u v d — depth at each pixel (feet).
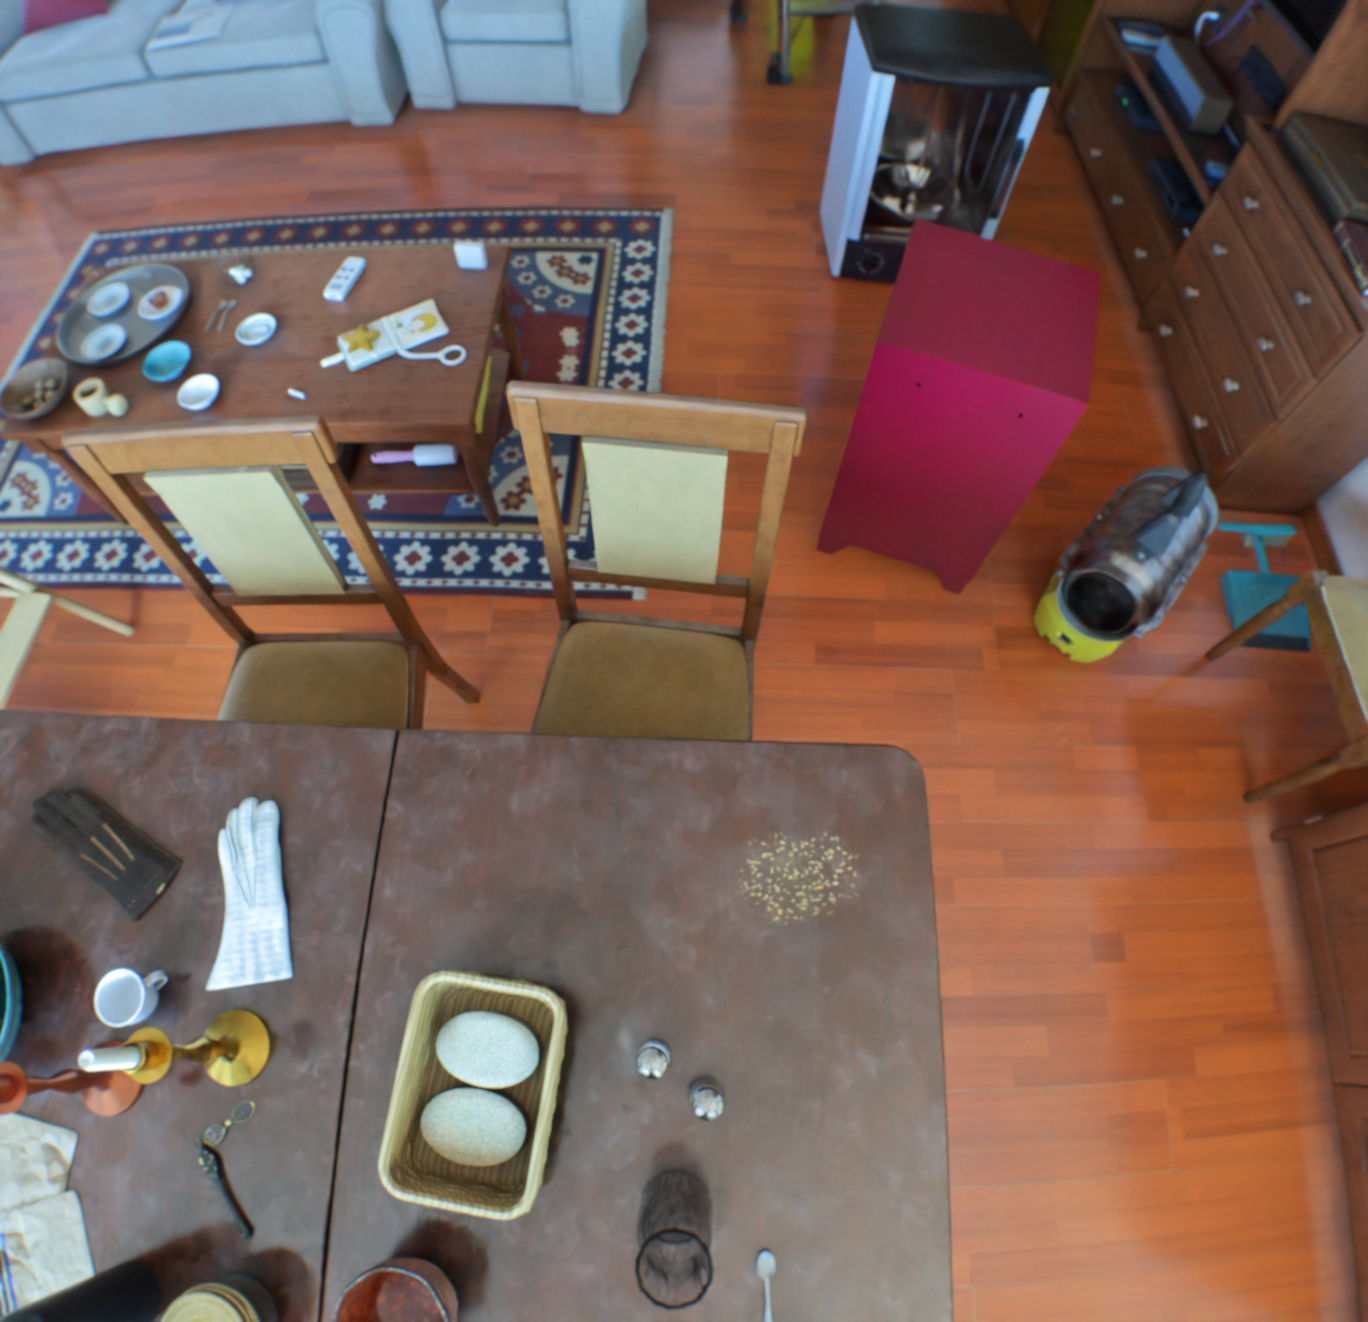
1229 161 6.671
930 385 4.542
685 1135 2.640
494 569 6.403
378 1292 2.348
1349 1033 4.516
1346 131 5.286
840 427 7.132
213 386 5.290
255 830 3.017
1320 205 5.129
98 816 3.024
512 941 2.909
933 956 2.908
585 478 6.813
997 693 6.059
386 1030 2.761
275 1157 2.559
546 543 4.040
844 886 3.016
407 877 2.998
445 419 5.210
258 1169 2.538
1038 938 5.289
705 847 3.072
